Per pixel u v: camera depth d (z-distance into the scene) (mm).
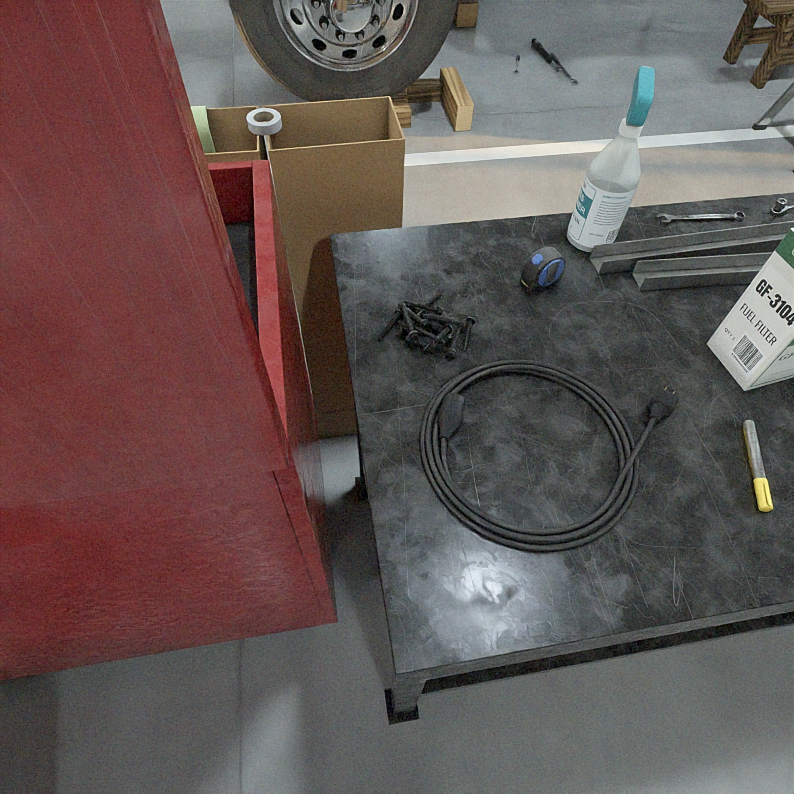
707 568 715
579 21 3819
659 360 906
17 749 1398
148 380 472
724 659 1561
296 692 1486
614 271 1016
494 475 781
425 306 934
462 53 3515
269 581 1091
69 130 290
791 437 830
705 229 1095
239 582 1067
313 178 1112
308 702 1473
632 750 1433
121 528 798
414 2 2583
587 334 933
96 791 1354
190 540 872
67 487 600
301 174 1100
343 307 952
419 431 818
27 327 399
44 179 310
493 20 3791
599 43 3643
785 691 1520
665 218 1107
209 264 379
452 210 2638
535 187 2756
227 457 604
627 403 856
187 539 867
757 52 3634
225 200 1031
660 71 3455
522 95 3247
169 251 365
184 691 1480
